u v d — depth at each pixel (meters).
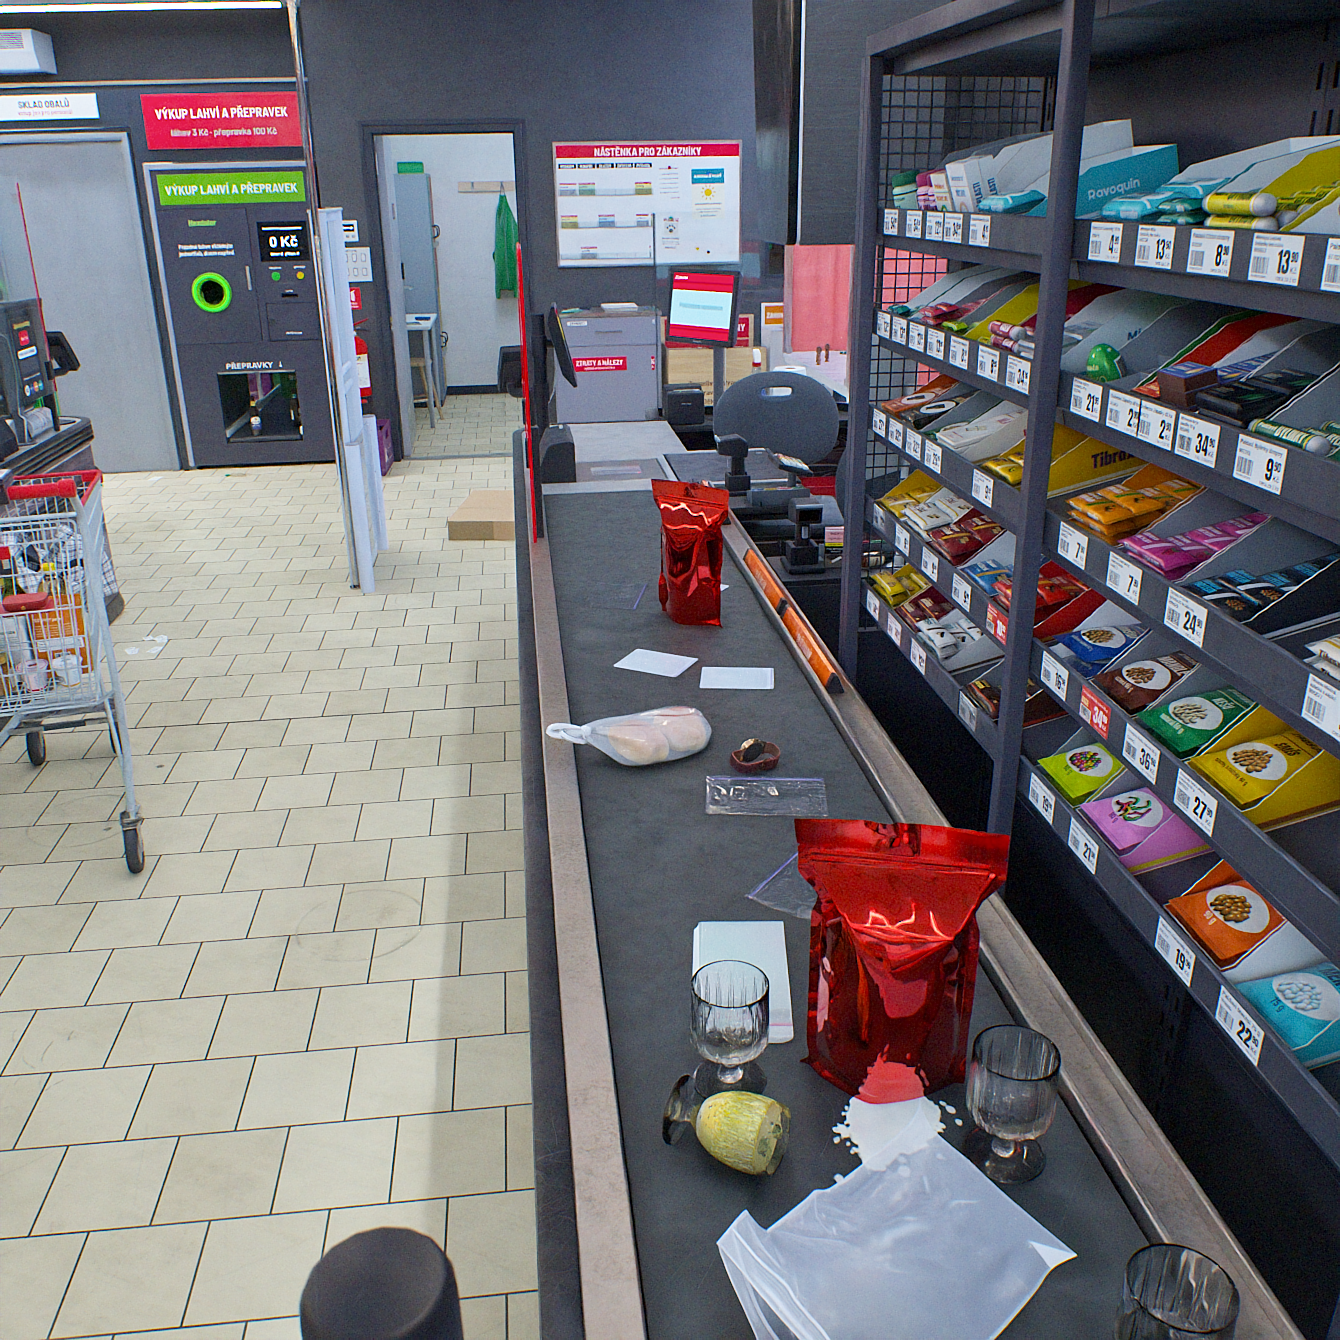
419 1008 2.627
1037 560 1.468
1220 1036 1.677
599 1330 0.934
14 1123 2.302
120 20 9.032
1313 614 1.100
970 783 2.515
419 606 5.157
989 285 1.903
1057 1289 0.985
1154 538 1.272
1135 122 1.752
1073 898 2.132
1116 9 1.236
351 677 4.418
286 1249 2.023
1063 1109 1.180
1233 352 1.199
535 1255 2.009
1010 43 1.505
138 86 6.893
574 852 1.615
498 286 9.983
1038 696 1.695
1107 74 1.823
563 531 3.188
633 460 3.988
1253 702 1.246
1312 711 0.968
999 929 1.472
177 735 3.964
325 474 7.582
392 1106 2.344
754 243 7.675
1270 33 1.392
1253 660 1.046
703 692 2.168
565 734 1.797
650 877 1.591
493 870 3.158
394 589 5.381
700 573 2.442
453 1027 2.566
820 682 2.152
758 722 2.044
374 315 7.542
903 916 1.123
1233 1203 1.663
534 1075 1.233
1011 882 2.415
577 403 7.535
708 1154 1.133
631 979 1.387
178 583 5.511
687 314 4.654
